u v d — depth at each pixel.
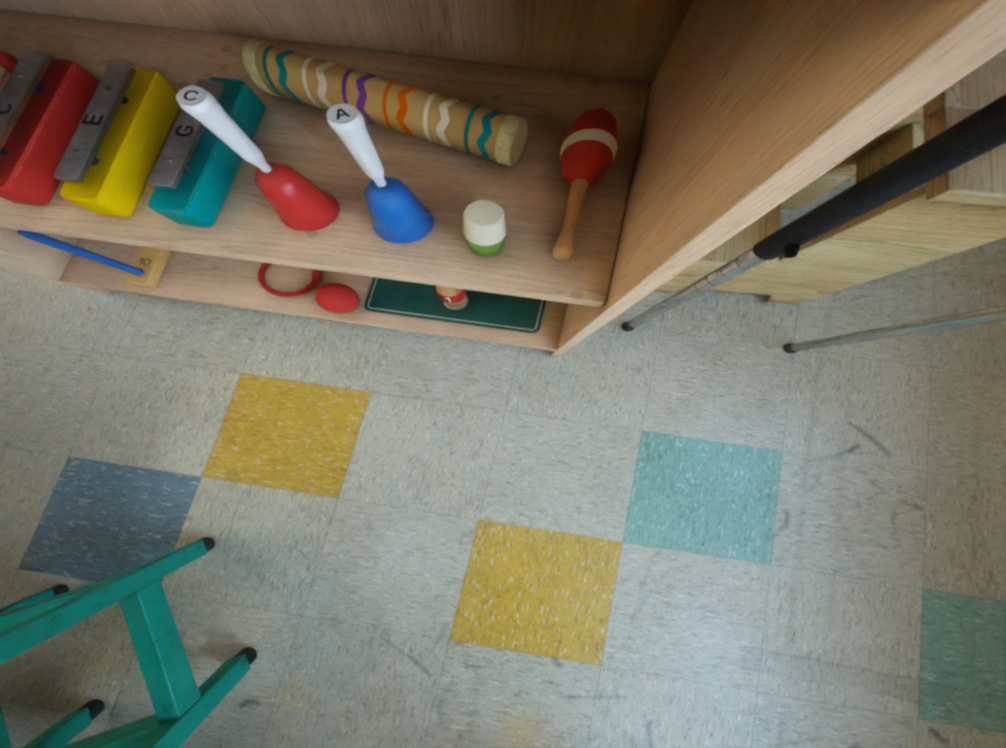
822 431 0.648
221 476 0.643
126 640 0.597
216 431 0.657
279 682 0.584
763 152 0.132
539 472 0.639
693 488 0.632
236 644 0.594
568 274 0.326
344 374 0.674
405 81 0.364
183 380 0.674
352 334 0.688
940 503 0.625
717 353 0.675
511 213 0.337
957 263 0.704
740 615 0.596
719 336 0.681
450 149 0.350
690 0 0.289
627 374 0.670
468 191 0.342
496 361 0.676
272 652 0.592
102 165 0.316
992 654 0.583
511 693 0.578
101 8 0.369
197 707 0.479
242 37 0.376
